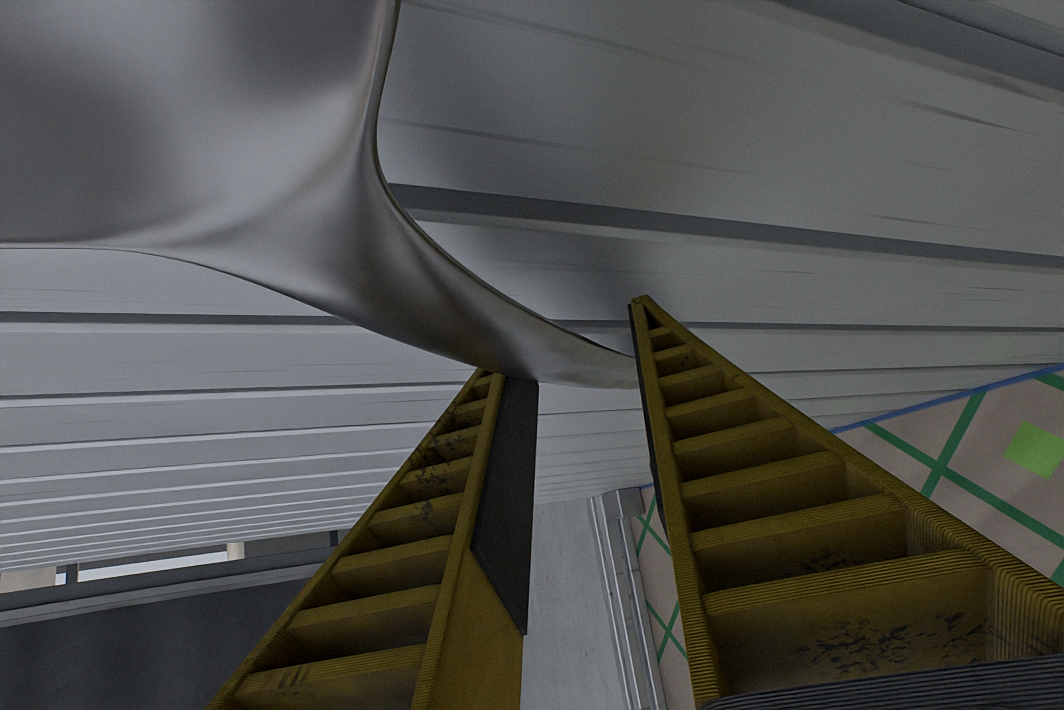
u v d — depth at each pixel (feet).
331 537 10.008
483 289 0.270
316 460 1.042
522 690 5.375
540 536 5.035
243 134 0.190
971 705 0.169
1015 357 1.167
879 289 0.654
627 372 0.539
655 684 2.570
